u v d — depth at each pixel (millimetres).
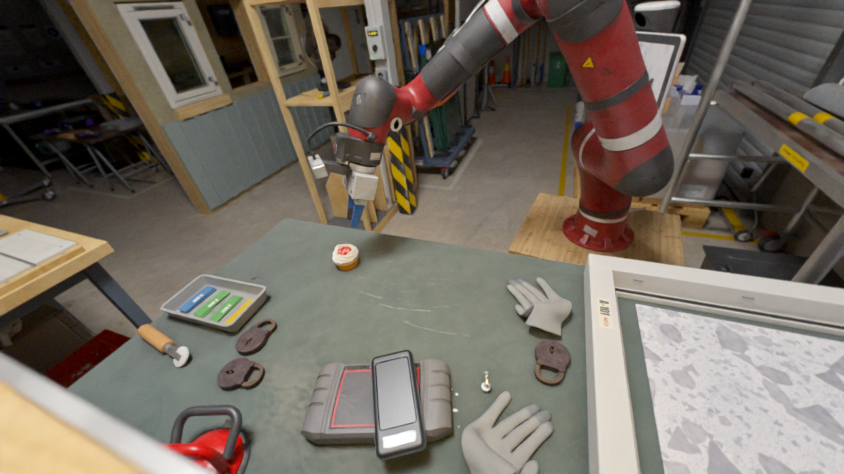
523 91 5624
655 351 566
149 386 605
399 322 673
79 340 1342
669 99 2077
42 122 5671
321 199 3004
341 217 2546
